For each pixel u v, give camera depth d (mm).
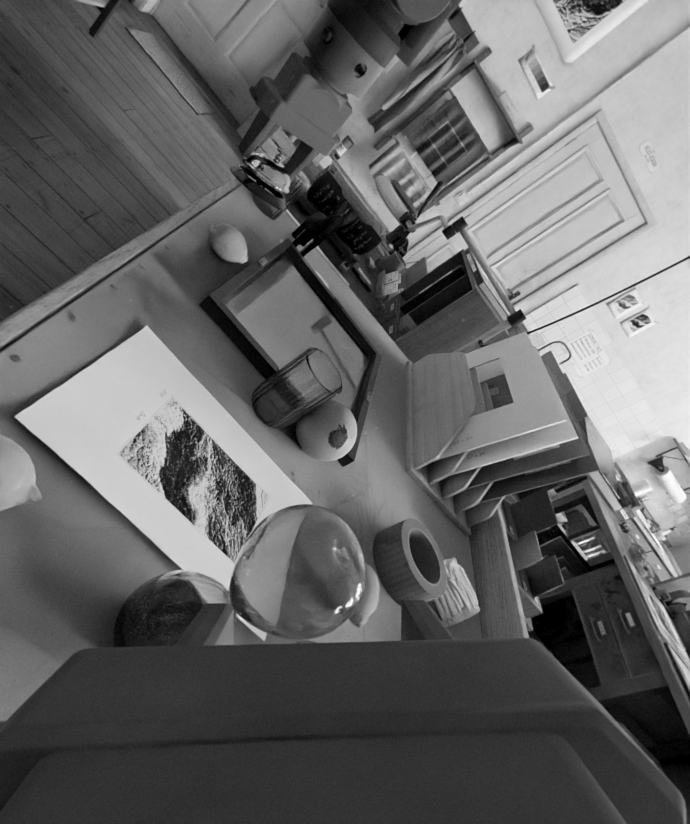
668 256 4031
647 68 3371
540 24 3298
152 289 572
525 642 98
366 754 71
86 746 72
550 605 2934
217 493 492
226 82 3805
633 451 5134
